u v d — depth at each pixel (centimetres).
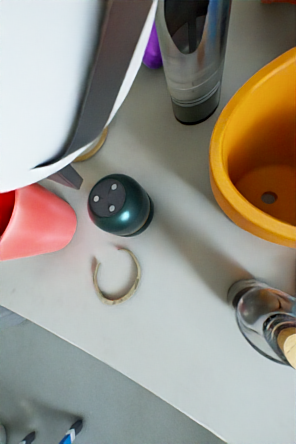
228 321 17.1
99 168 26.0
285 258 16.5
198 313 18.0
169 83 18.2
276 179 17.2
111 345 20.5
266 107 12.0
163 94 24.4
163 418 96.4
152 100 24.9
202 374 17.1
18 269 27.6
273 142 15.0
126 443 100.4
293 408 14.8
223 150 10.7
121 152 25.1
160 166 22.6
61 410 115.9
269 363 15.6
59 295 24.2
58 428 114.6
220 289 17.7
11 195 23.6
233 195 9.6
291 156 16.0
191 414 16.9
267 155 16.4
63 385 118.5
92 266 23.3
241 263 17.5
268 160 17.0
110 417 105.3
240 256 17.7
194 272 18.8
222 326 17.2
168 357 18.3
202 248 19.0
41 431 117.9
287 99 11.9
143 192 17.6
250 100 10.9
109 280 22.1
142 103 25.4
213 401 16.5
